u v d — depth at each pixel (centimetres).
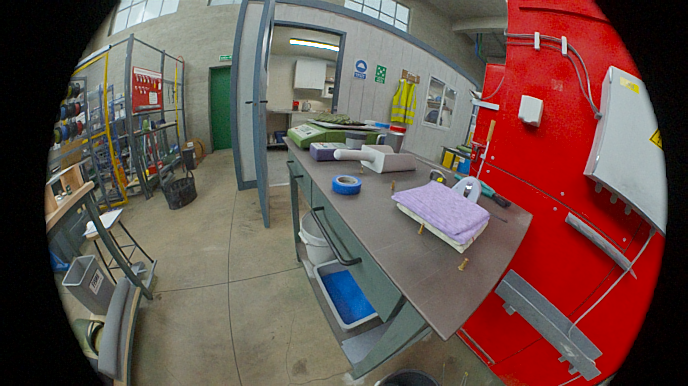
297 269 112.7
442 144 348.8
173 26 118.6
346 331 60.7
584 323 16.9
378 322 68.8
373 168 47.3
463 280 17.3
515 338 41.6
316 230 105.8
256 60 78.9
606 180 13.1
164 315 52.0
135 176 186.7
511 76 36.4
